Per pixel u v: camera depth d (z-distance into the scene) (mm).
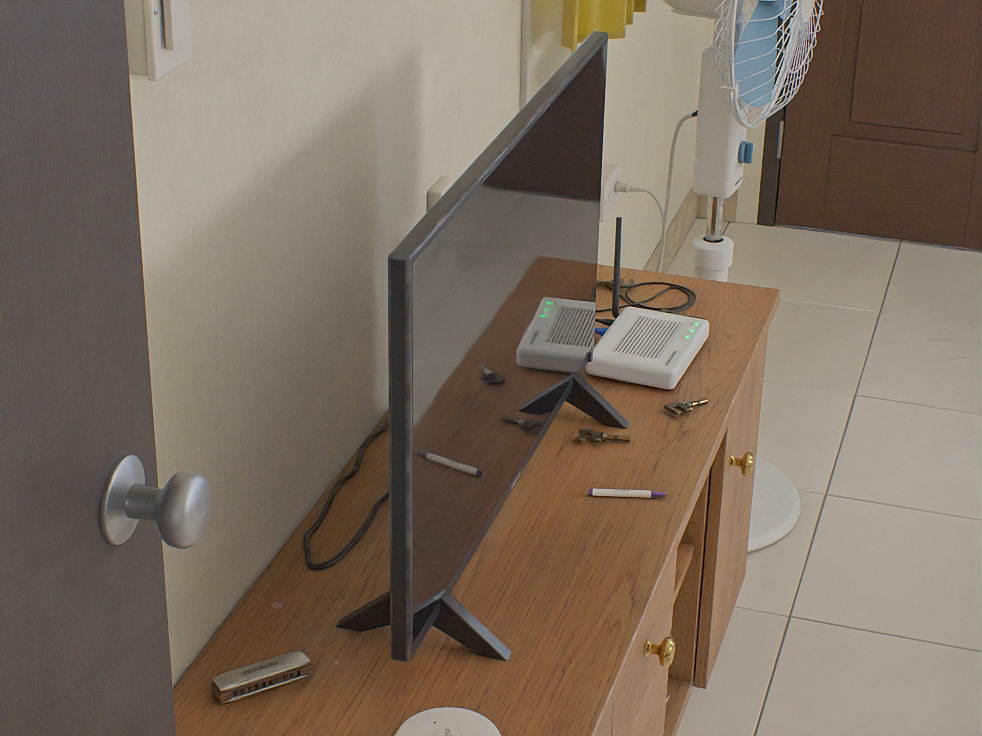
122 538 1275
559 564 2104
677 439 2367
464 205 1802
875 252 4338
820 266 4260
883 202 4359
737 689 2833
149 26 1561
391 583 1823
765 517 3216
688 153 4308
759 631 2970
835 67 4257
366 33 2157
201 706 1862
